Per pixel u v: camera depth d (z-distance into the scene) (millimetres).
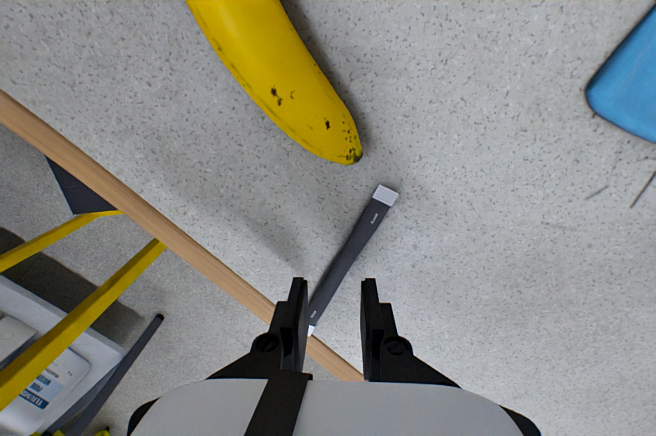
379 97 156
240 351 1431
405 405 82
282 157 168
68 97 158
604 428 244
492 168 168
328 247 189
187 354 1443
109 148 168
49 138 166
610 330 209
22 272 1282
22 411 957
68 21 145
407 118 159
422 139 163
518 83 152
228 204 179
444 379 113
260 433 74
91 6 143
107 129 164
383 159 168
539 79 151
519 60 148
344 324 211
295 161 169
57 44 149
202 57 150
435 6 141
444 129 161
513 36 145
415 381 106
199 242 189
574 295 199
